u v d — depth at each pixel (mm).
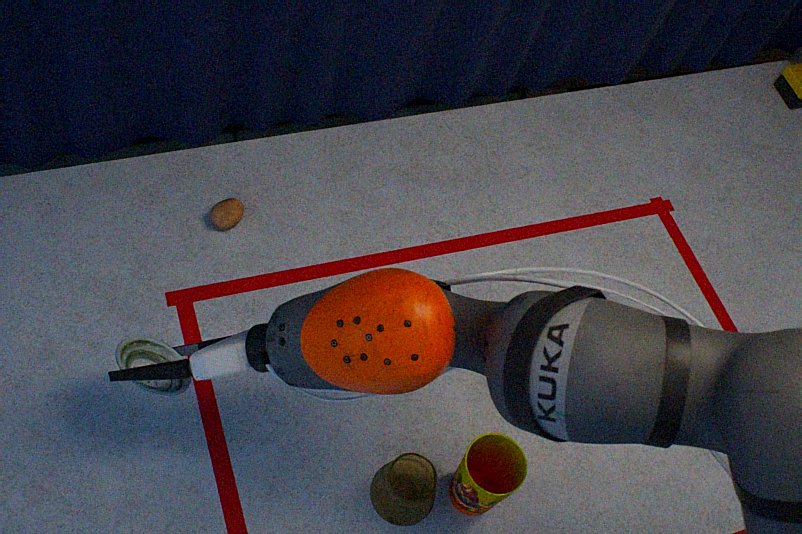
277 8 1212
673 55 1642
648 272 1432
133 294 1243
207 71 1265
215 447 1152
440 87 1509
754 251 1497
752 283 1460
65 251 1258
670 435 767
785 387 640
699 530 1219
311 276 1311
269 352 906
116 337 1205
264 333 938
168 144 1502
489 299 1349
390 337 823
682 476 1256
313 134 1450
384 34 1328
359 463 1178
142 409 1161
